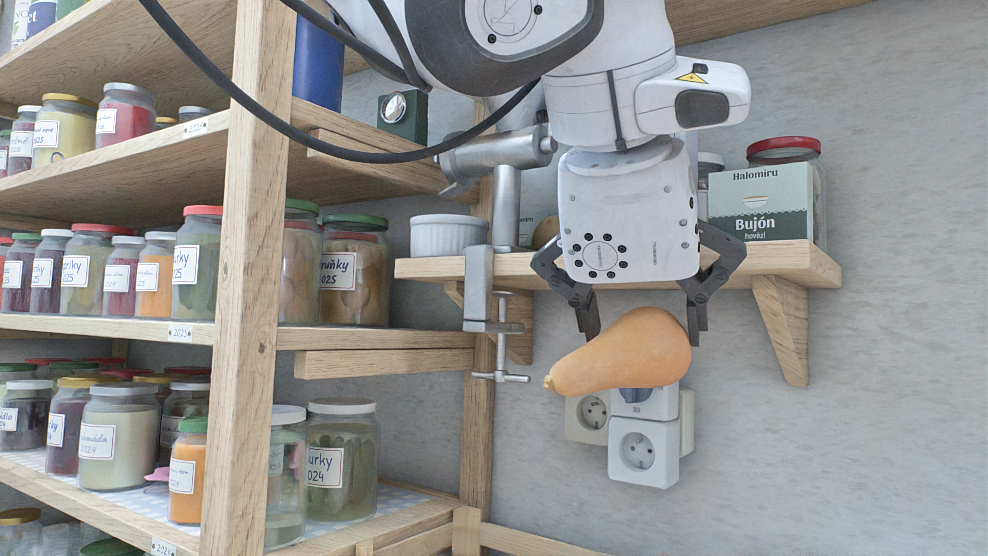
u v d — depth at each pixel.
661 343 0.476
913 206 0.591
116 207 1.172
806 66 0.657
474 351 0.850
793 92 0.662
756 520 0.646
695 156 0.579
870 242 0.609
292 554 0.628
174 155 0.775
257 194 0.554
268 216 0.562
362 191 0.952
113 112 0.896
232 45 0.980
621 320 0.500
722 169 0.668
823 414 0.619
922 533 0.565
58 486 0.843
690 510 0.686
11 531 1.299
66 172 0.893
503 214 0.641
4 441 1.029
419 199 0.962
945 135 0.582
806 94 0.654
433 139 0.956
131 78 1.132
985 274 0.556
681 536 0.689
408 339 0.741
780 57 0.673
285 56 0.581
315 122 0.634
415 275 0.673
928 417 0.570
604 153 0.435
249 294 0.545
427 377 0.921
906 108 0.601
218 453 0.538
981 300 0.556
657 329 0.480
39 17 1.109
